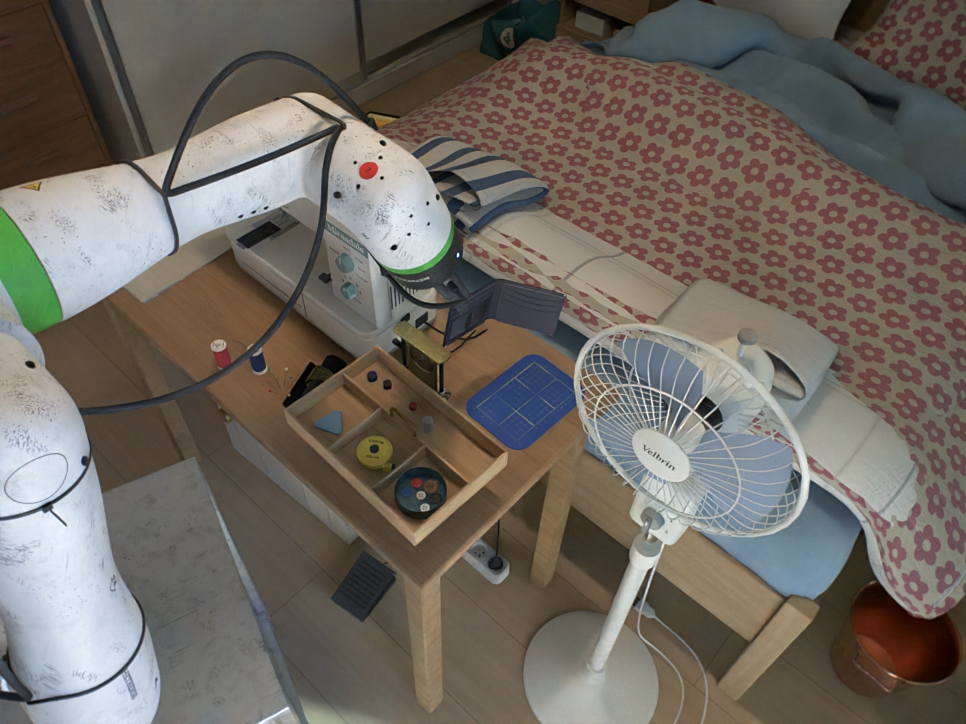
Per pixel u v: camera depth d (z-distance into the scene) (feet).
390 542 3.574
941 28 7.180
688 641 5.739
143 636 2.459
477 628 5.771
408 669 5.565
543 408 4.090
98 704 2.376
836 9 7.766
